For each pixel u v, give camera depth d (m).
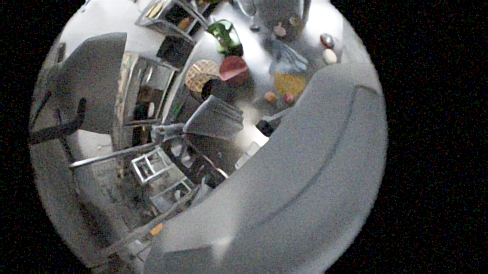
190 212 0.062
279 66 0.308
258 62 0.352
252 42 0.338
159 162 2.347
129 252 1.683
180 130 0.443
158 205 1.200
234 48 0.359
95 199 1.919
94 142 1.464
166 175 2.160
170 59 1.512
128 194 2.489
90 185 1.637
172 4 0.586
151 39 1.247
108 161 1.829
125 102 1.149
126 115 1.293
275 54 0.296
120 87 1.050
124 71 0.955
